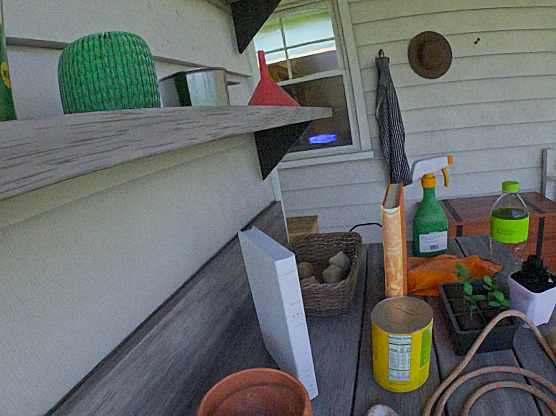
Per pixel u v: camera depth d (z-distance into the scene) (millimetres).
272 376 305
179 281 441
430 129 2091
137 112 123
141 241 387
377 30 1997
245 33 677
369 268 675
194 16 547
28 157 76
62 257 275
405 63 2019
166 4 461
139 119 124
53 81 272
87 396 235
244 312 571
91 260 309
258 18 657
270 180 865
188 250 477
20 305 222
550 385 265
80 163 94
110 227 343
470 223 1702
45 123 81
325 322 520
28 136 76
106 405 252
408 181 2138
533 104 1807
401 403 325
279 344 388
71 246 288
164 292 407
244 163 732
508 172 2006
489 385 301
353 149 2309
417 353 323
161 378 336
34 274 242
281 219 830
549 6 1548
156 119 135
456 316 399
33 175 77
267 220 731
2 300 207
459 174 2131
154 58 432
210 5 623
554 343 306
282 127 721
